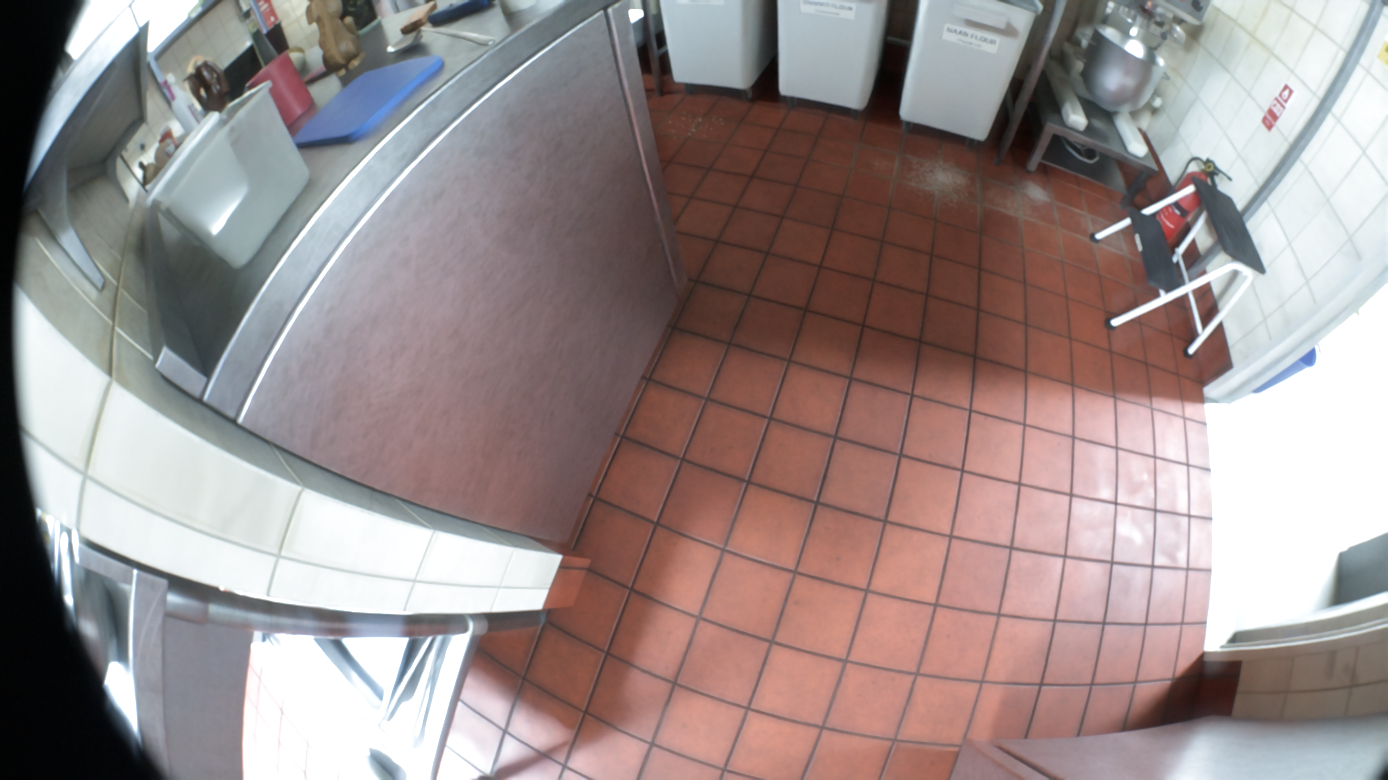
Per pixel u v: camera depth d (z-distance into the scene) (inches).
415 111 11.17
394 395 13.38
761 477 37.93
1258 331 32.39
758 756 24.84
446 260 14.88
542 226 20.41
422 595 14.42
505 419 20.94
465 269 16.07
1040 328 46.21
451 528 17.77
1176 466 36.29
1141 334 45.79
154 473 2.96
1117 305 48.07
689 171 59.33
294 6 58.44
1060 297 48.54
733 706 27.31
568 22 16.64
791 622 31.28
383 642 18.21
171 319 5.15
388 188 11.23
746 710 27.18
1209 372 40.66
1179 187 44.68
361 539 11.13
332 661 15.28
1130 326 46.35
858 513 36.23
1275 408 38.60
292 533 7.94
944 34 46.78
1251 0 26.81
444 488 16.80
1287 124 26.10
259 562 6.32
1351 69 12.53
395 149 10.93
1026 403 41.34
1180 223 46.68
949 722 25.72
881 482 37.60
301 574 8.02
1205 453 36.64
